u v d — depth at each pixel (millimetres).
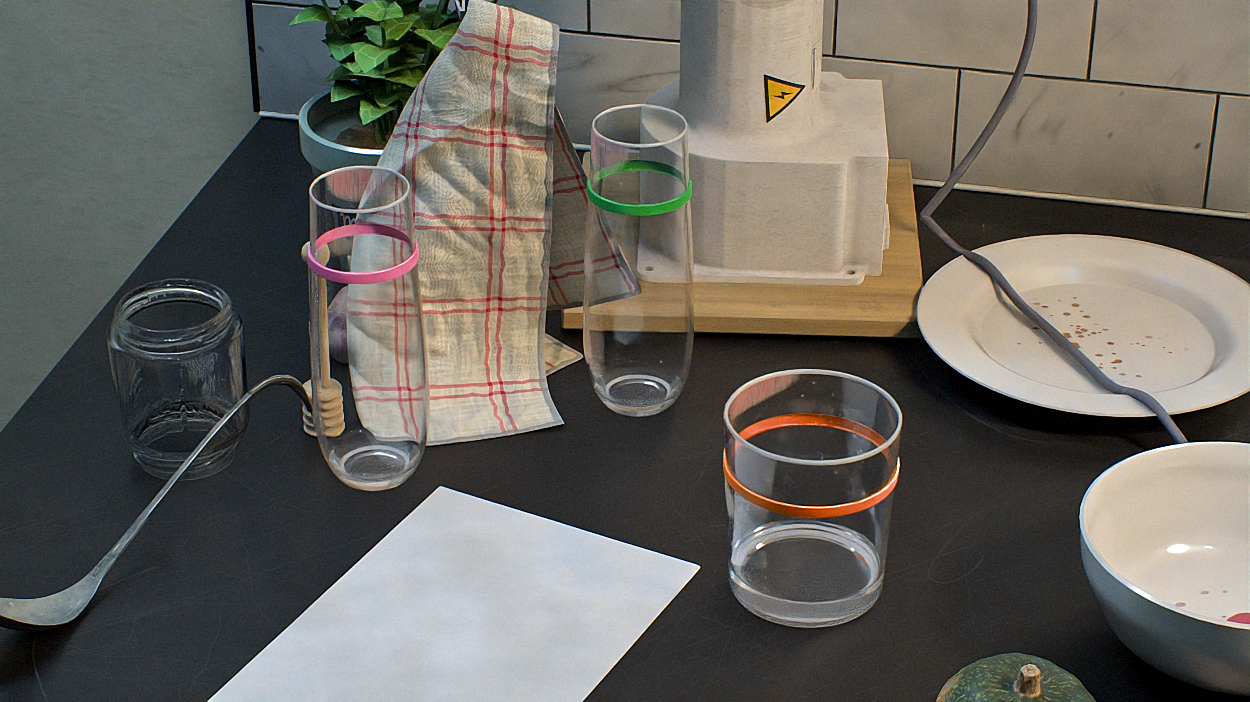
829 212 1430
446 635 1192
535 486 1302
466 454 1328
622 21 1589
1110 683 1164
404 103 1503
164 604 1214
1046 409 1368
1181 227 1549
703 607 1213
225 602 1215
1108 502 1200
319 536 1263
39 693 1155
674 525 1272
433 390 1365
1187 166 1553
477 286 1361
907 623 1203
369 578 1231
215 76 1683
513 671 1169
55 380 1390
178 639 1190
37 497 1292
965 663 1177
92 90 1710
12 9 1692
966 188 1589
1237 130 1534
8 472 1311
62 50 1699
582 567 1240
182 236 1534
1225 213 1559
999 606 1215
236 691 1156
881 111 1474
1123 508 1209
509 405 1366
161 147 1720
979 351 1386
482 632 1195
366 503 1288
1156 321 1437
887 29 1552
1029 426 1353
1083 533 1153
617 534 1265
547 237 1352
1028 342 1417
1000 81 1553
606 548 1254
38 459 1322
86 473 1311
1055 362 1398
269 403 1370
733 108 1426
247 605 1213
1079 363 1390
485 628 1197
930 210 1493
